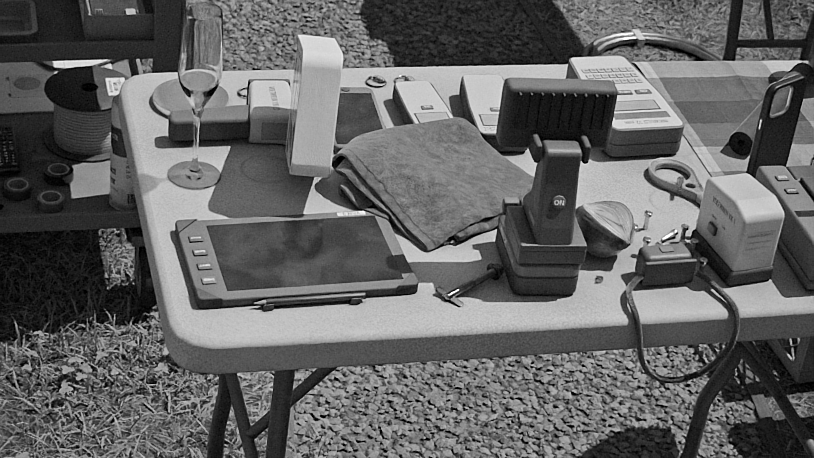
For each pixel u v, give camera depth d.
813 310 2.136
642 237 2.224
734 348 2.555
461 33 4.269
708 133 2.456
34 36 2.934
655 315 2.089
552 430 3.080
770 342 3.326
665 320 2.090
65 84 3.254
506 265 2.115
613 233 2.134
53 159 3.245
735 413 3.157
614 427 3.093
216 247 2.088
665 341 2.106
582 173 2.336
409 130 2.287
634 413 3.134
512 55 4.196
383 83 2.481
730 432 3.122
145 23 2.911
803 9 4.598
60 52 2.884
